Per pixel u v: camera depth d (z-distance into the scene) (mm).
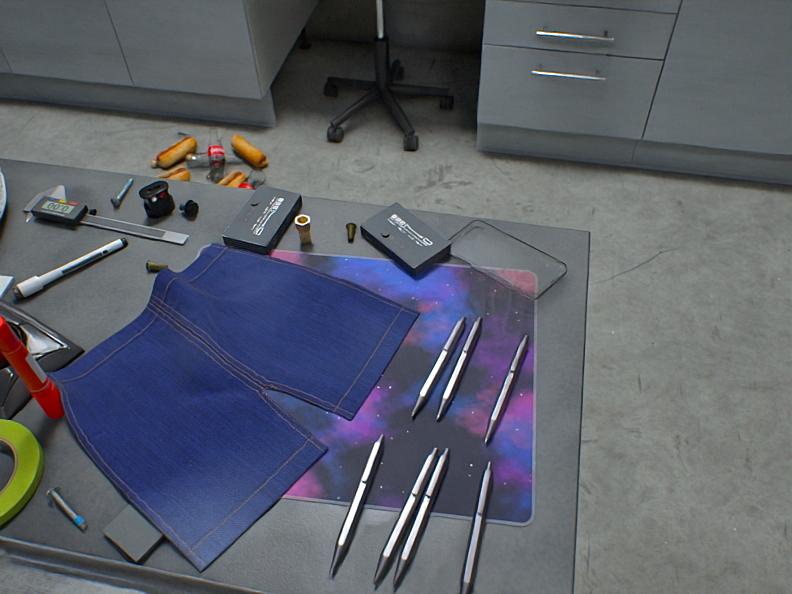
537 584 601
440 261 848
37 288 819
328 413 713
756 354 1790
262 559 619
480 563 613
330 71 2670
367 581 605
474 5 2601
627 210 2144
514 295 810
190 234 886
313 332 777
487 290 815
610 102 2049
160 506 641
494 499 650
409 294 814
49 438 701
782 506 1529
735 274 1967
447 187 2227
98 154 2368
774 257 2006
